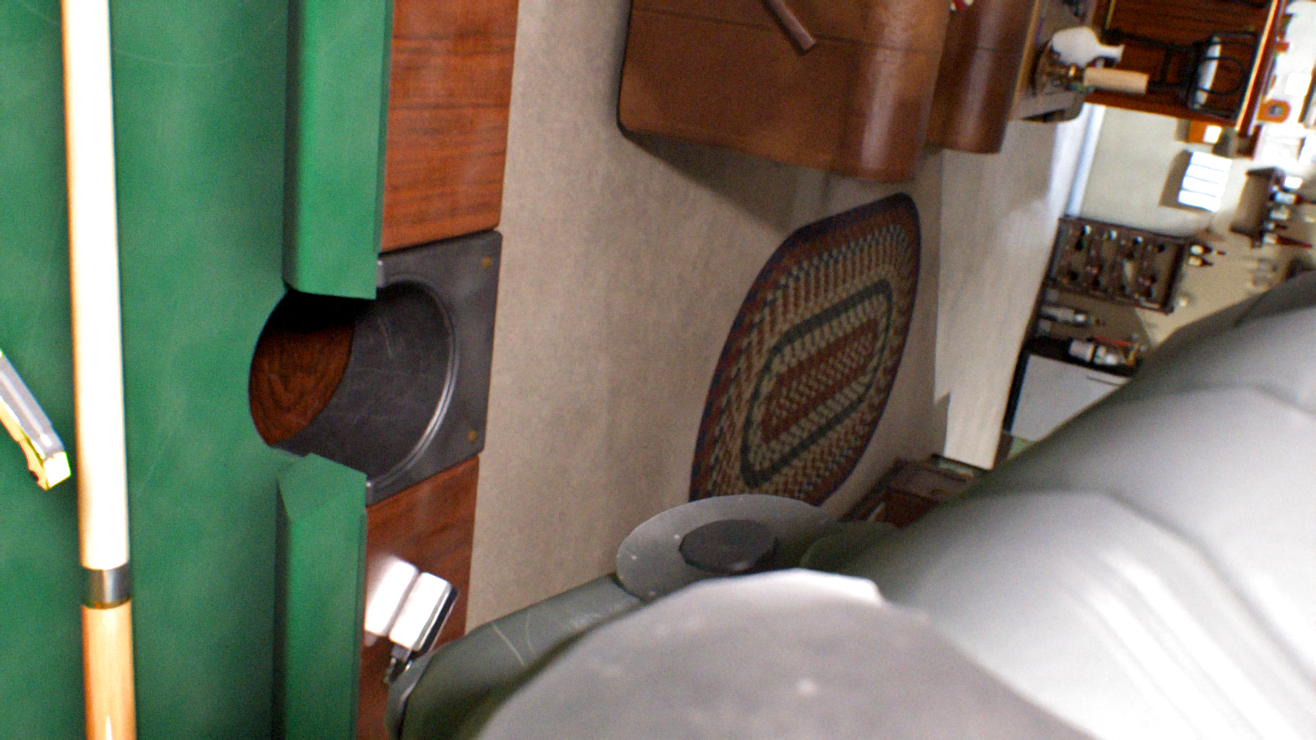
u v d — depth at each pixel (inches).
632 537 3.73
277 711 27.30
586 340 101.05
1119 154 322.56
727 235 122.16
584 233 95.87
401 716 3.42
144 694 24.35
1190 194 313.66
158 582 23.86
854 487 199.44
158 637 24.27
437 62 24.62
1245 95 238.27
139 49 20.20
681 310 116.93
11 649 21.15
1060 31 156.06
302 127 22.11
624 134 97.36
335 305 29.65
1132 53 264.48
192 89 21.39
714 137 89.64
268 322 30.92
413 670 3.47
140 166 20.84
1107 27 260.79
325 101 22.12
